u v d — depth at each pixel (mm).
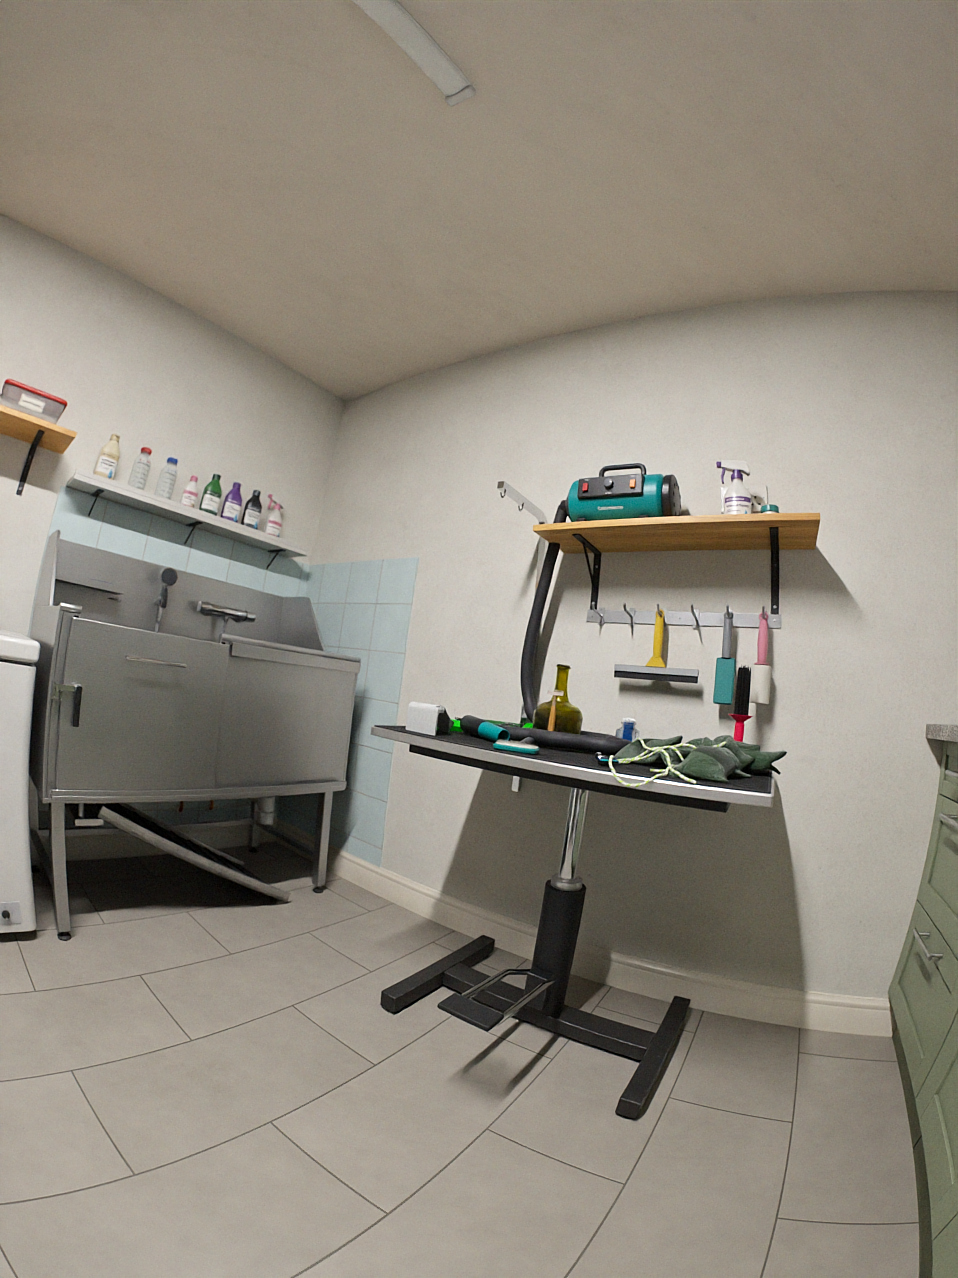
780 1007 1000
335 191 1178
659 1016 1106
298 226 1323
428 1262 340
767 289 1329
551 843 1512
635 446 1584
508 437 1884
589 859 1434
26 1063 475
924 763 960
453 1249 372
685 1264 299
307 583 2408
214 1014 892
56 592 1387
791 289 1290
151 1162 402
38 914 997
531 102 838
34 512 1333
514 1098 782
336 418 2509
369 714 2025
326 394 2437
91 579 1459
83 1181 290
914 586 1045
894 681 1047
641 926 1299
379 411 2359
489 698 1734
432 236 1376
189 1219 314
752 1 395
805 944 1029
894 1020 799
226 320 1834
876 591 1108
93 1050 611
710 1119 666
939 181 629
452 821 1728
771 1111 648
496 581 1801
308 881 1847
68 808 1067
